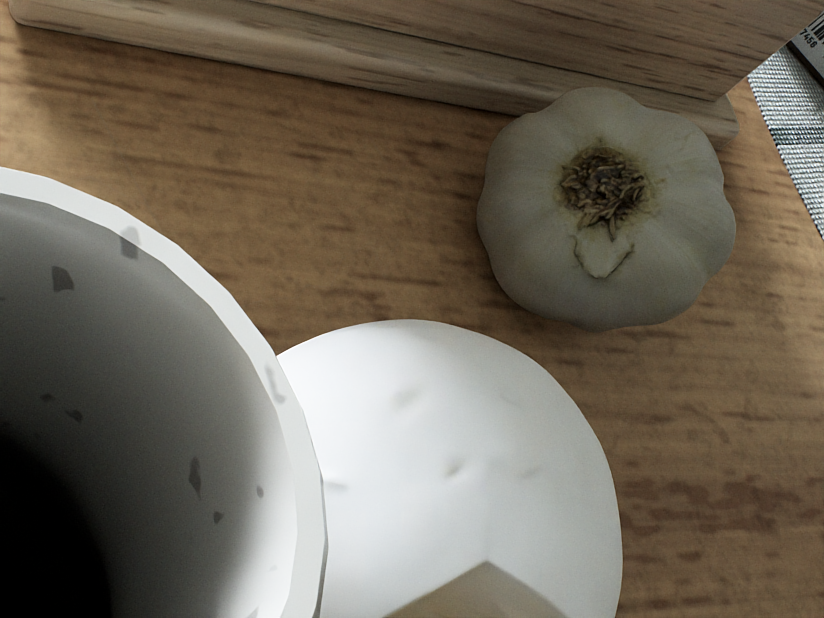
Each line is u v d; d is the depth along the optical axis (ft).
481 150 0.889
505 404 0.597
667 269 0.763
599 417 0.829
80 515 0.293
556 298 0.778
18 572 0.405
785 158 1.097
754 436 0.905
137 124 0.735
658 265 0.762
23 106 0.698
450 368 0.597
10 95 0.697
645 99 0.962
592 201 0.775
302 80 0.825
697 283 0.777
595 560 0.590
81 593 0.369
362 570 0.526
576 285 0.774
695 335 0.922
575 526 0.585
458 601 0.580
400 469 0.549
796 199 1.082
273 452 0.235
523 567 0.557
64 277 0.243
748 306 0.974
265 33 0.777
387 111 0.855
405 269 0.797
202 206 0.733
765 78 1.142
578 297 0.777
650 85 0.965
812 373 0.978
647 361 0.880
